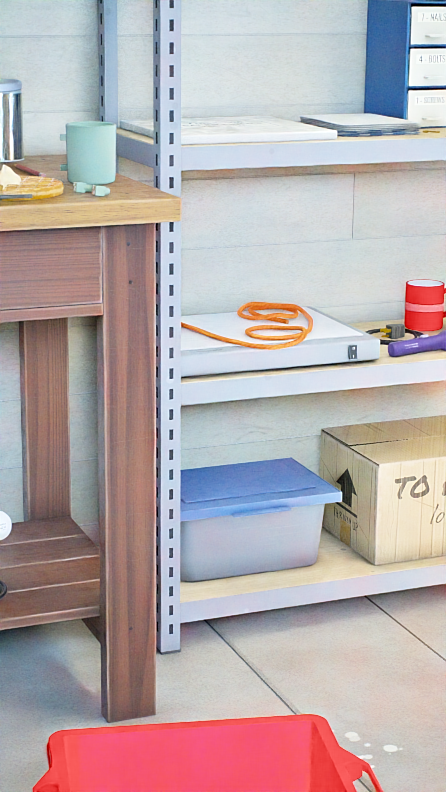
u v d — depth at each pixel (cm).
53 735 203.5
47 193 245.4
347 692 283.0
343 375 297.5
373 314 338.5
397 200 333.8
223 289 324.1
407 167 332.8
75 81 302.0
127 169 310.2
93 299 250.5
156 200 246.3
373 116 307.0
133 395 257.3
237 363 290.4
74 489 322.9
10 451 315.7
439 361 304.5
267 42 314.4
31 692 282.0
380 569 313.6
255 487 310.7
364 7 320.2
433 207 337.4
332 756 198.7
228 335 300.4
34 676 288.3
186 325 305.1
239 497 306.0
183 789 207.6
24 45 296.8
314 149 283.9
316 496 307.9
